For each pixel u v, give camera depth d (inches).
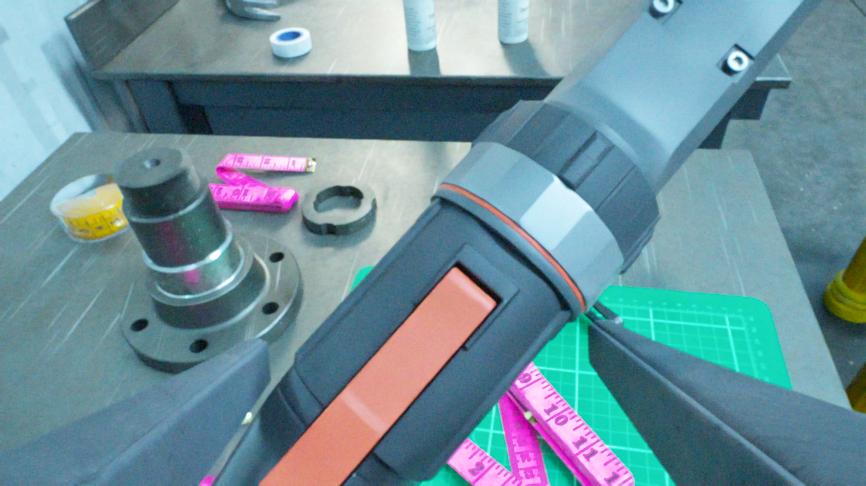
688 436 2.73
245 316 16.61
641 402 3.36
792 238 66.27
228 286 16.12
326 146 23.78
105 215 19.98
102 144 24.90
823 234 66.43
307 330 16.93
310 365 3.84
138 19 28.89
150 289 16.22
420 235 4.09
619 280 17.59
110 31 27.07
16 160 25.36
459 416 3.83
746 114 23.95
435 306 3.65
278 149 23.83
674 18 4.57
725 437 2.37
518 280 3.82
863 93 86.95
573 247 3.85
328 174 22.38
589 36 25.97
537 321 3.92
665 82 4.48
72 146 24.93
